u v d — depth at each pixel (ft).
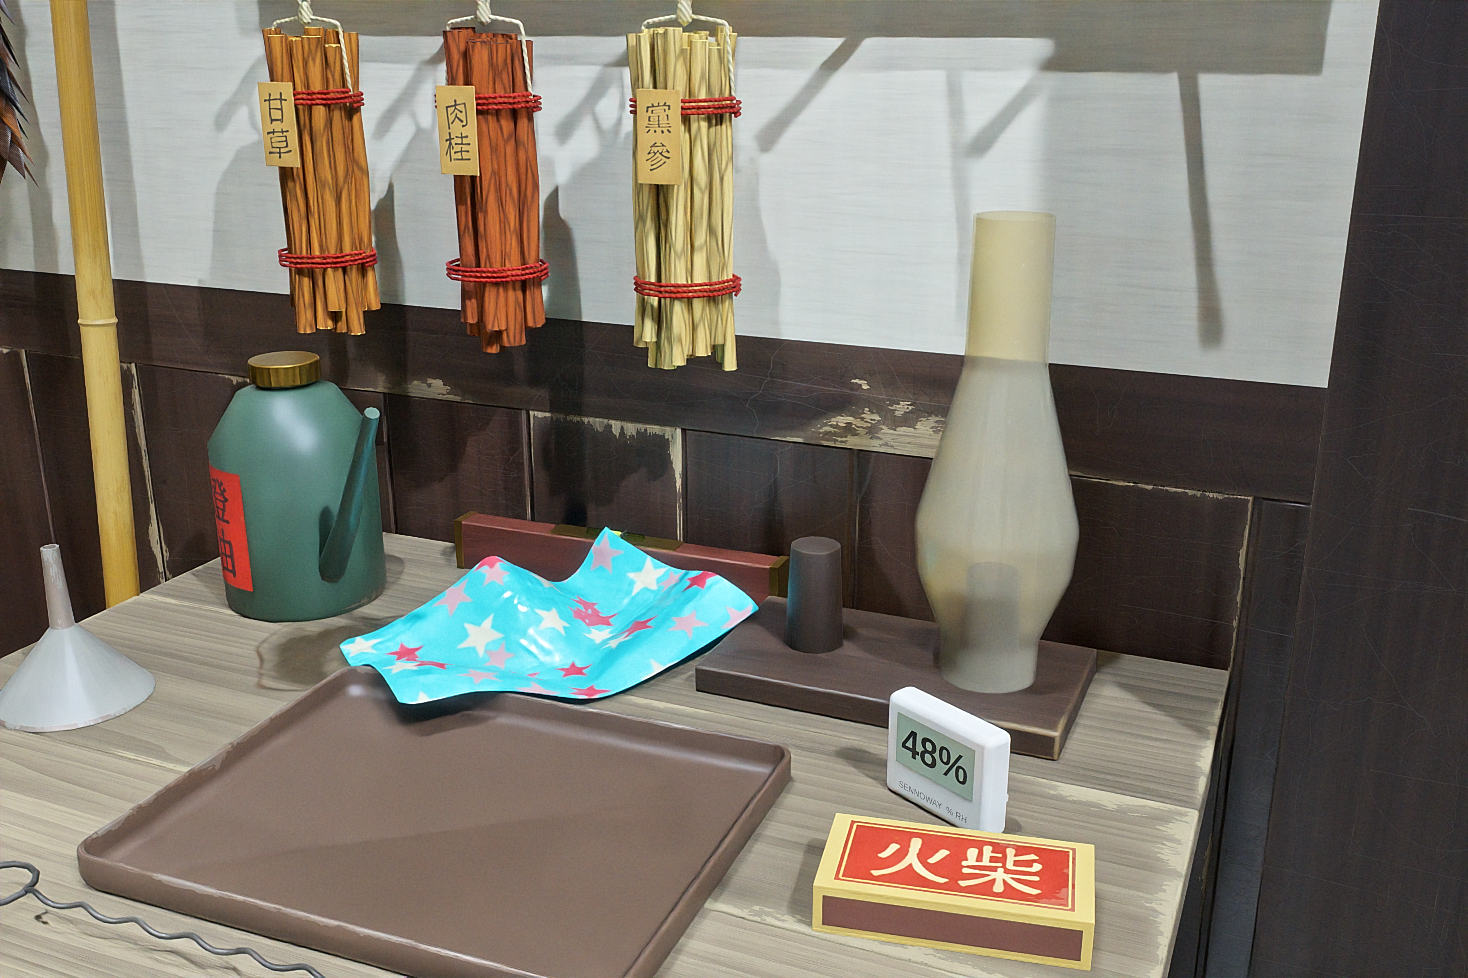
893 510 2.873
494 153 2.712
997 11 2.508
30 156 3.534
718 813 2.145
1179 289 2.522
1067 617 2.790
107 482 3.361
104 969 1.811
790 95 2.704
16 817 2.157
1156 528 2.666
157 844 2.068
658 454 3.056
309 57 2.806
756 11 2.683
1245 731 2.713
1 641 4.140
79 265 3.232
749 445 2.963
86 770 2.292
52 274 3.623
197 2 3.194
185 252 3.423
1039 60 2.504
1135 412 2.617
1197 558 2.651
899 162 2.658
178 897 1.902
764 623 2.715
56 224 3.566
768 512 2.991
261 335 3.404
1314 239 2.410
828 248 2.764
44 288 3.649
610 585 2.940
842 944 1.860
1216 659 2.693
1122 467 2.657
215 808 2.162
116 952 1.844
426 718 2.439
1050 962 1.814
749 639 2.645
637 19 2.784
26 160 3.544
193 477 3.635
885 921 1.851
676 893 1.949
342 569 2.822
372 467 2.905
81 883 1.991
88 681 2.466
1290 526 2.567
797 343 2.849
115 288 3.549
